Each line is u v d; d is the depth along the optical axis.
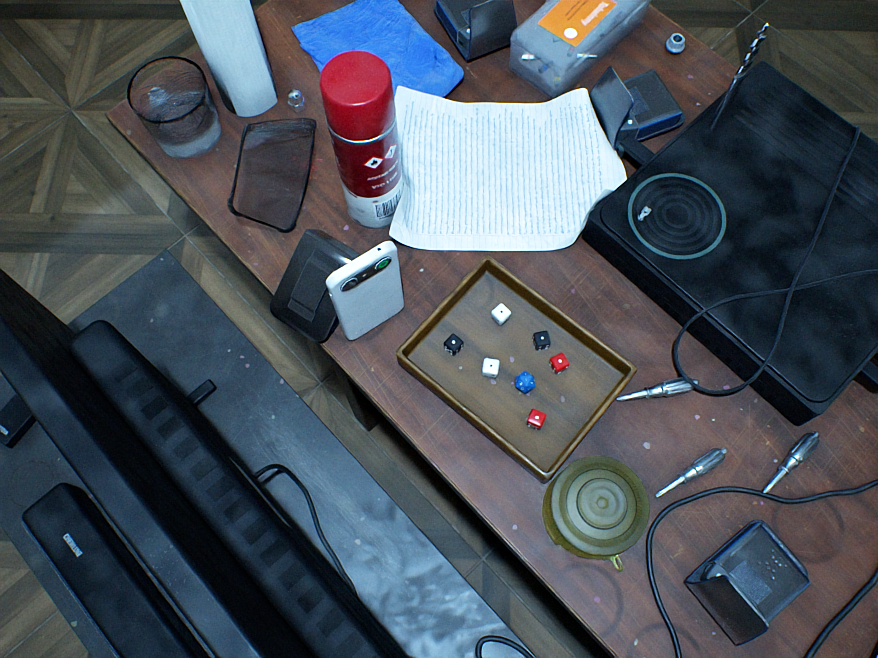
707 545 0.729
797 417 0.754
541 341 0.785
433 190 0.877
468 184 0.879
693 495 0.742
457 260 0.845
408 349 0.788
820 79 1.836
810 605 0.707
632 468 0.757
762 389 0.769
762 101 0.854
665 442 0.767
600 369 0.790
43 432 1.026
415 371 0.768
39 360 0.547
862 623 0.700
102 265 1.677
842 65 1.851
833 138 0.834
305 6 0.985
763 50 1.870
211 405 1.037
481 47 0.924
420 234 0.856
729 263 0.780
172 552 0.484
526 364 0.793
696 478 0.753
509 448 0.738
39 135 1.809
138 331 1.078
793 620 0.702
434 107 0.906
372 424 1.503
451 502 1.476
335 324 0.807
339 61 0.677
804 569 0.708
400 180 0.811
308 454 1.010
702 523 0.737
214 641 0.464
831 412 0.775
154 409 0.690
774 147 0.831
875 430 0.767
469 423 0.777
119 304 1.094
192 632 0.930
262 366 1.056
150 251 1.688
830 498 0.743
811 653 0.686
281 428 1.023
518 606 1.403
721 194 0.810
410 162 0.888
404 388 0.792
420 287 0.834
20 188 1.755
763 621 0.629
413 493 1.483
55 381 0.541
